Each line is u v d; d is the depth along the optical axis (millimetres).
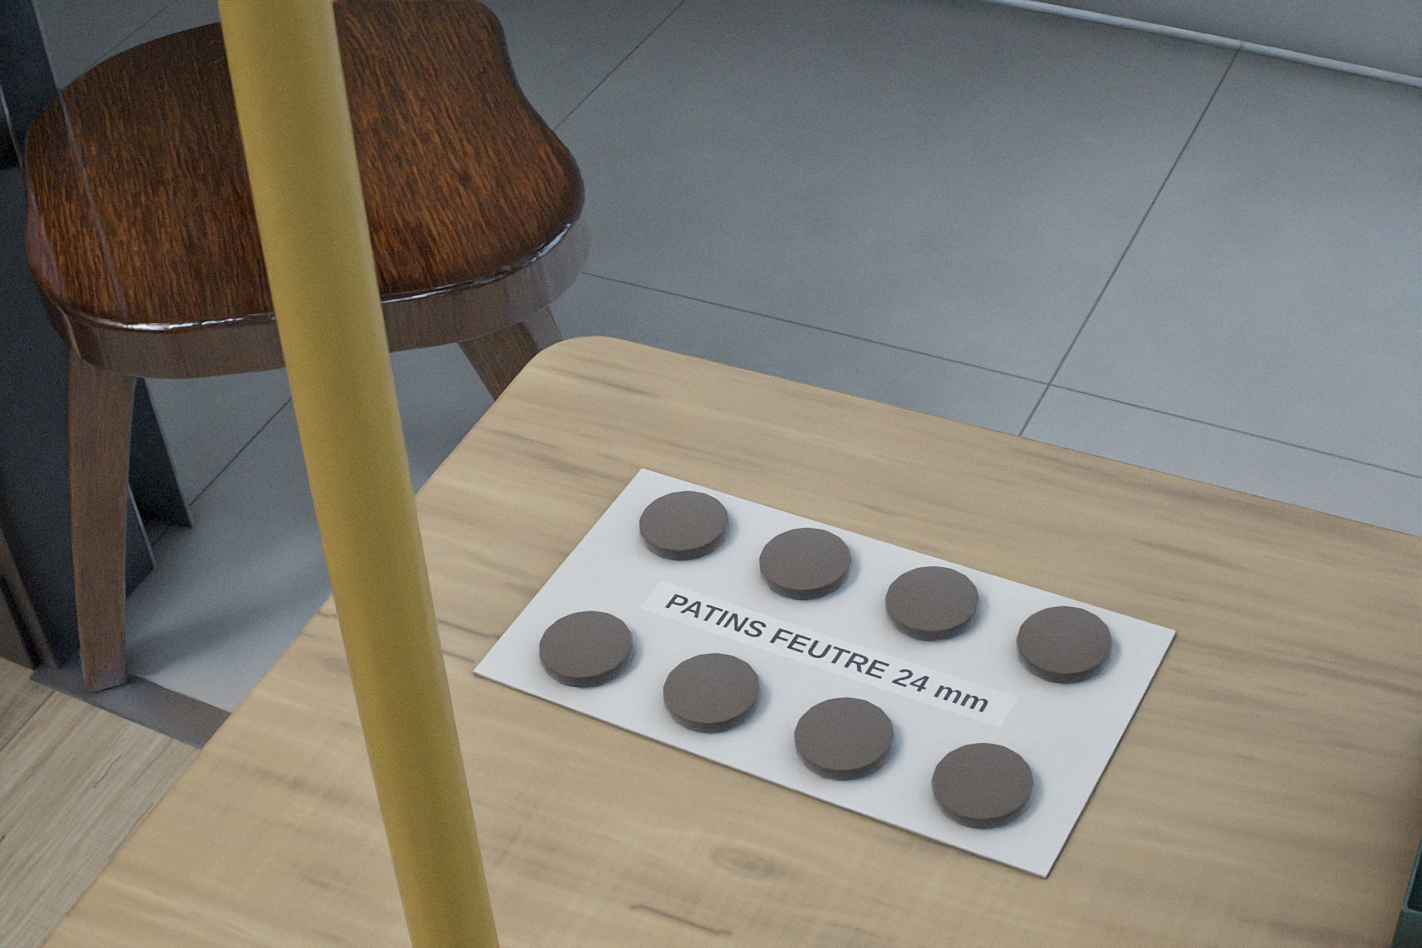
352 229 305
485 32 1428
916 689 513
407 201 1274
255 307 1205
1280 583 530
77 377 1395
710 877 476
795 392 605
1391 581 526
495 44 1413
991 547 550
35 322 1476
